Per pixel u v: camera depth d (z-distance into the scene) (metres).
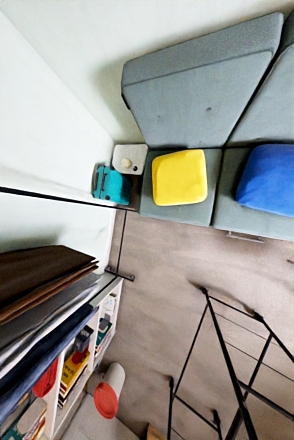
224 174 0.781
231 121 0.600
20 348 0.367
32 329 0.413
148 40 0.511
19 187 0.636
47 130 0.714
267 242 1.025
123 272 1.500
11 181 0.603
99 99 0.832
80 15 0.472
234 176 0.760
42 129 0.691
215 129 0.665
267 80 0.420
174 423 1.250
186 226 1.255
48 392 0.715
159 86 0.490
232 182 0.763
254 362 1.036
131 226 1.477
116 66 0.623
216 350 1.136
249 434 0.373
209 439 1.138
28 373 0.410
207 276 1.177
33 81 0.622
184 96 0.513
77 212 1.011
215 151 0.803
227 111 0.550
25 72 0.589
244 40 0.365
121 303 1.499
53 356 0.476
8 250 0.634
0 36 0.503
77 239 1.056
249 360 1.049
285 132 0.613
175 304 1.275
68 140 0.843
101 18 0.472
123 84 0.519
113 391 1.252
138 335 1.411
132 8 0.437
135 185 1.471
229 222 0.765
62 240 0.920
